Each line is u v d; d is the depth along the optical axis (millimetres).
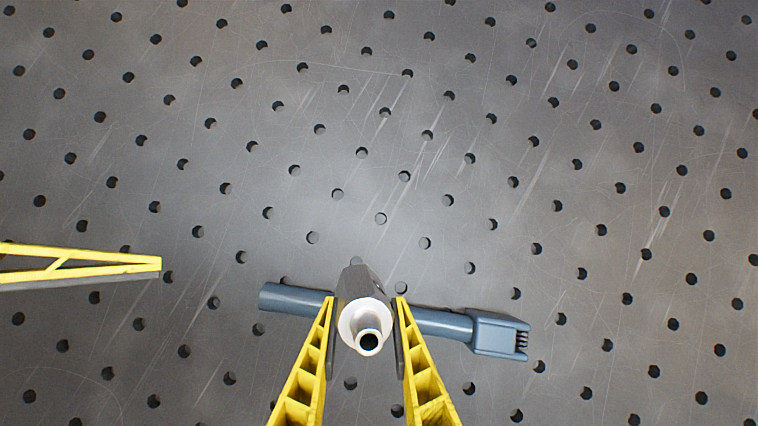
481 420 300
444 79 344
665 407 306
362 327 102
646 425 303
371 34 348
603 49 353
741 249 328
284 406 88
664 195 333
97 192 319
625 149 339
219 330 305
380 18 351
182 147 327
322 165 328
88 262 310
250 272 312
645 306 318
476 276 317
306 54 344
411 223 323
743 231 330
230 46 342
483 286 316
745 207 334
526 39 352
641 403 306
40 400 293
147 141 327
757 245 329
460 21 353
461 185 329
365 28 349
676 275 323
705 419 305
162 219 317
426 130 338
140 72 336
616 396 306
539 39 353
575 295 317
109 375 304
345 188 326
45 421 290
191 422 293
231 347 303
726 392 309
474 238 322
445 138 335
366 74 342
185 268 311
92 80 334
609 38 355
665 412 305
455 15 354
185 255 313
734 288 322
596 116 343
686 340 314
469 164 332
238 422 294
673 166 338
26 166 320
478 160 333
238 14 348
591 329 313
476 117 339
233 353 302
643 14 360
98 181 320
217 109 333
